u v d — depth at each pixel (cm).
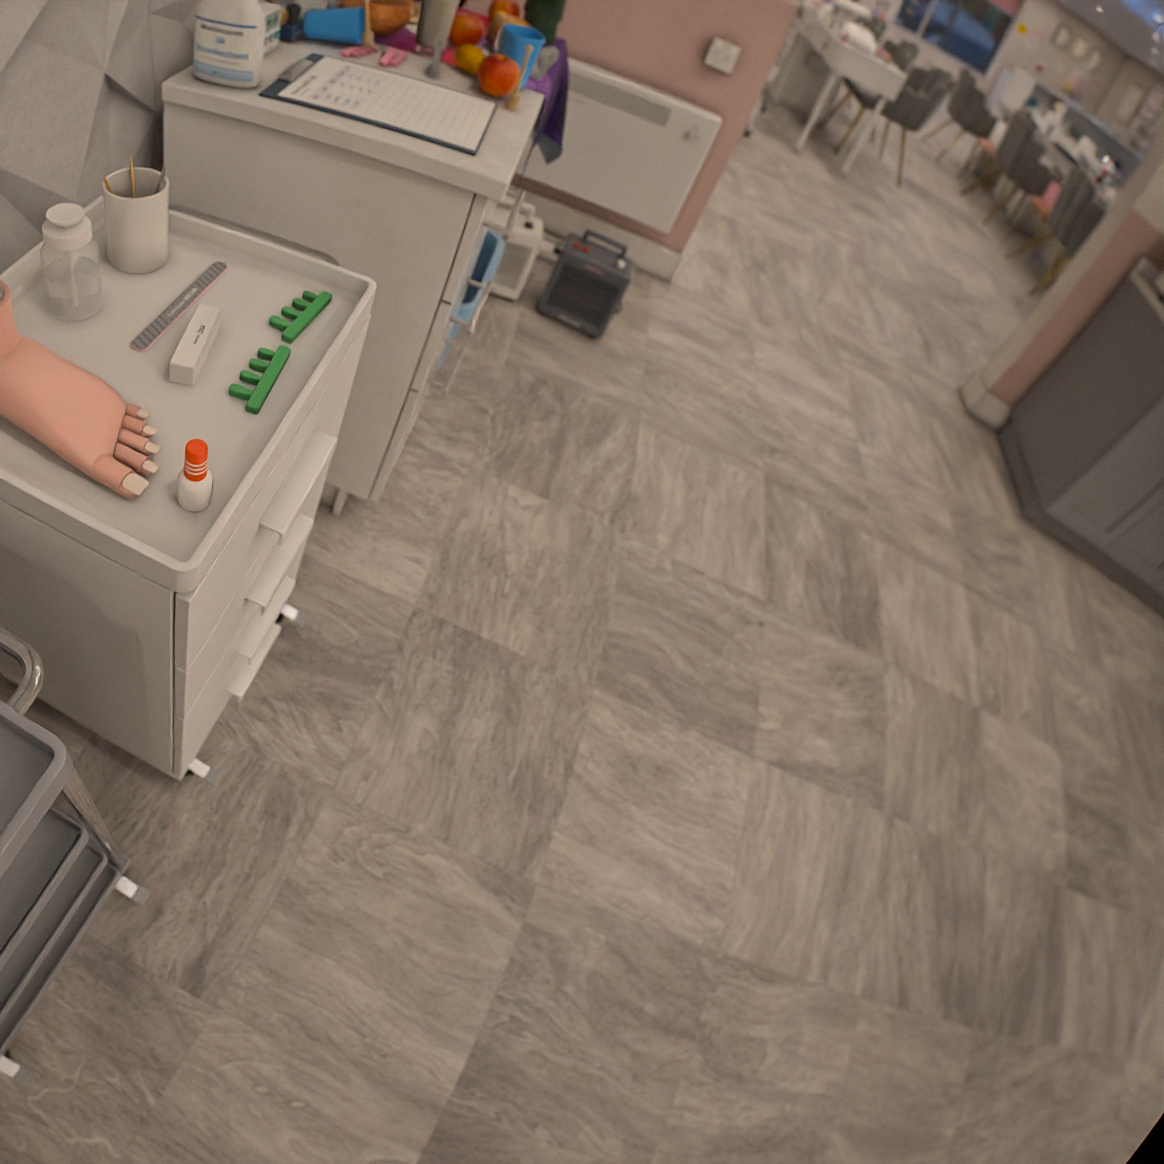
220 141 100.8
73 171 93.9
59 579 66.3
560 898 99.7
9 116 80.5
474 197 90.6
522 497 155.3
